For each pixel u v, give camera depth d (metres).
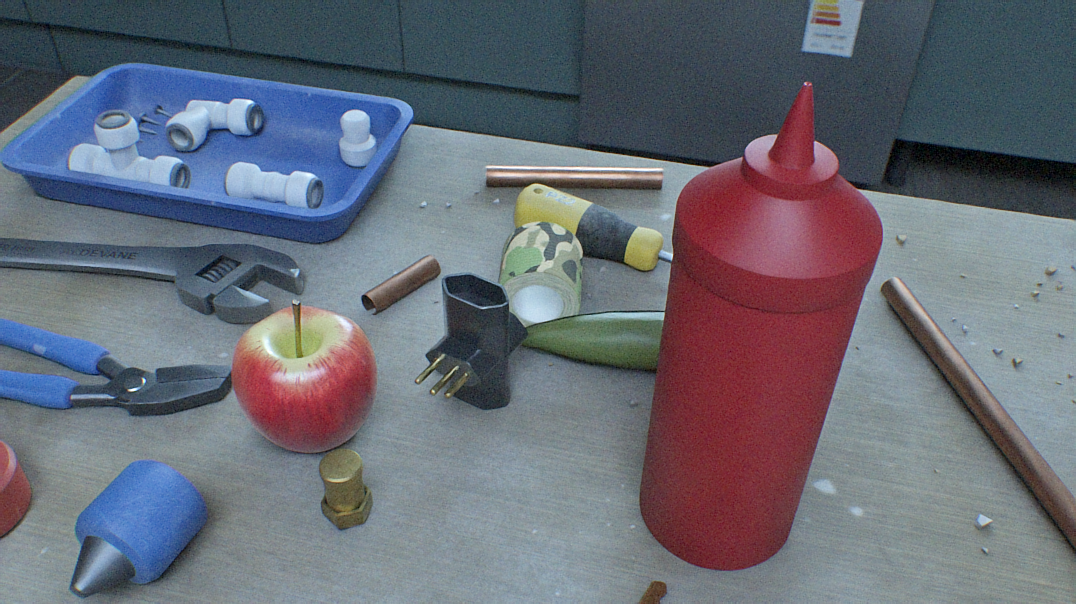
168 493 0.446
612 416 0.544
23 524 0.480
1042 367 0.582
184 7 2.088
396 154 0.735
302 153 0.740
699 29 1.725
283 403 0.472
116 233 0.664
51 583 0.455
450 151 0.754
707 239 0.360
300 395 0.472
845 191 0.364
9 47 2.333
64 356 0.555
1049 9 1.674
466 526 0.485
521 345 0.587
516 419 0.541
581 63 1.949
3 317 0.596
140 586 0.455
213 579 0.459
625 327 0.553
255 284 0.622
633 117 1.867
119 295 0.614
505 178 0.709
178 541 0.448
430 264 0.625
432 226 0.678
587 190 0.716
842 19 1.652
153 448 0.519
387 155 0.685
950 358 0.563
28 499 0.484
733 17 1.696
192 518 0.454
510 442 0.528
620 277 0.639
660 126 1.866
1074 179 2.076
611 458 0.520
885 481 0.512
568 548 0.476
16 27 2.290
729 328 0.372
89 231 0.665
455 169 0.734
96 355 0.553
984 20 1.711
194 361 0.570
